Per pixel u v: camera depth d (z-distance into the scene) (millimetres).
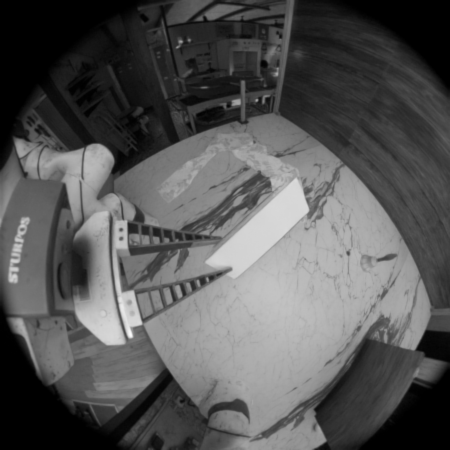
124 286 1212
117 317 71
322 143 725
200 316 406
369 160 509
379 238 491
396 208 473
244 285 446
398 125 275
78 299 56
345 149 607
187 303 422
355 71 267
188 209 556
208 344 369
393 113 262
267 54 1805
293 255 480
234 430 115
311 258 474
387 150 389
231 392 254
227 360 346
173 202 571
